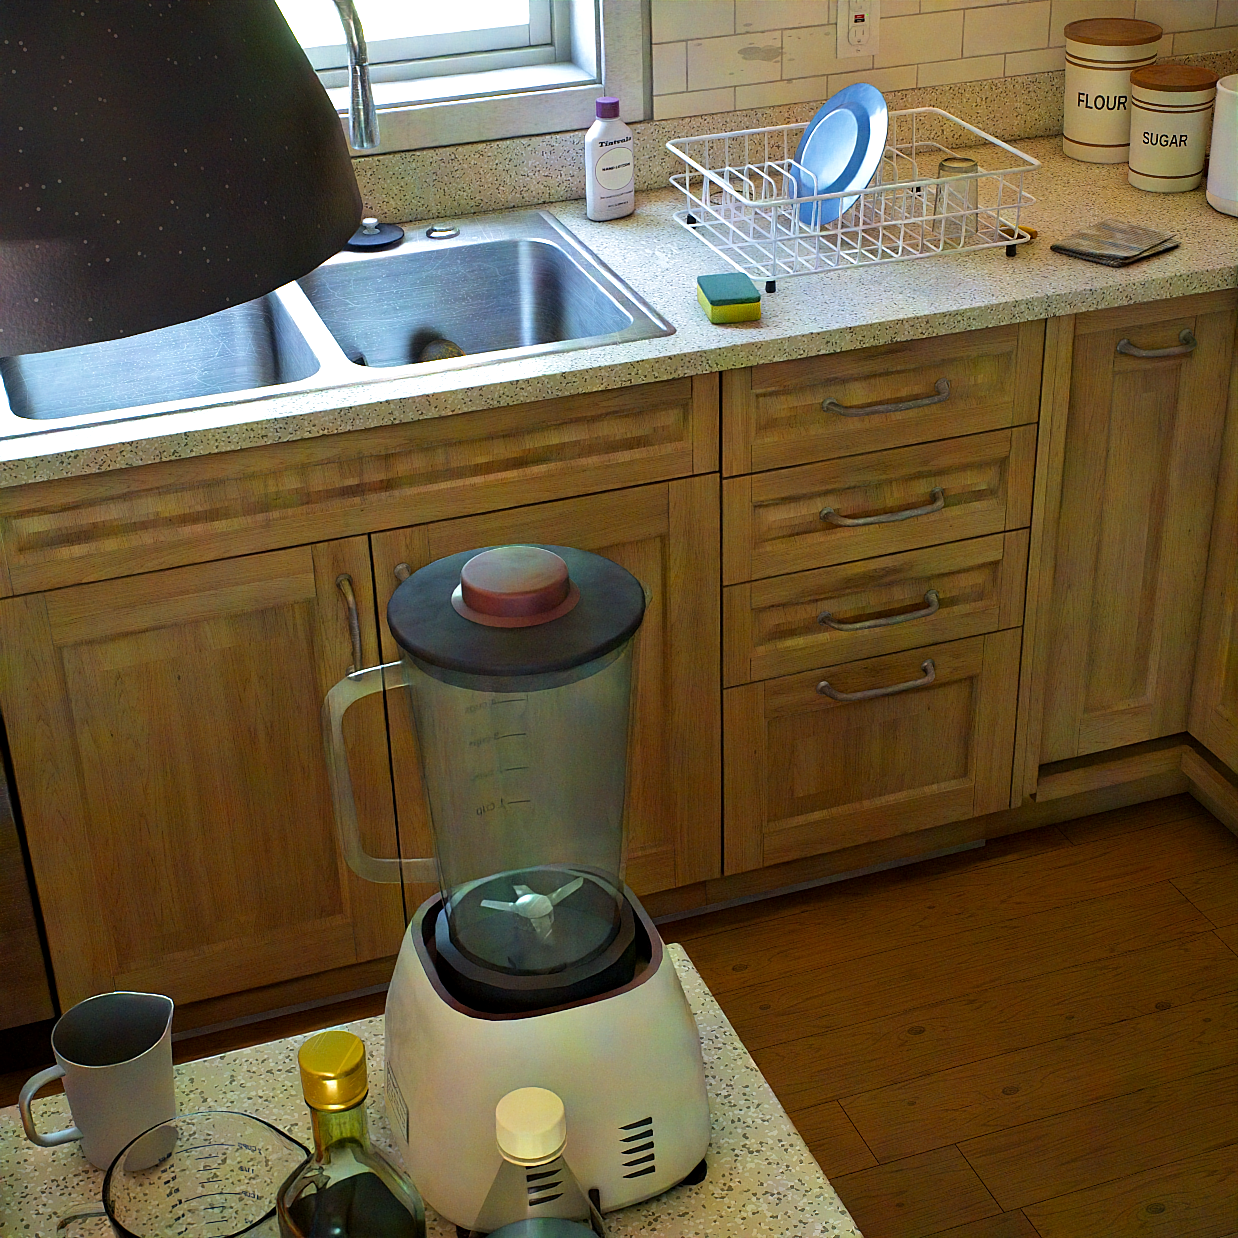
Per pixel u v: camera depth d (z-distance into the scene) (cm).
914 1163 258.9
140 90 58.2
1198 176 302.4
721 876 303.0
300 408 240.3
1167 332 281.0
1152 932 298.2
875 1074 273.4
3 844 254.0
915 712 293.4
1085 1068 273.3
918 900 306.3
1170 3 327.2
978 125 323.9
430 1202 126.9
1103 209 296.2
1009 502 282.2
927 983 289.5
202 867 264.6
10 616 240.4
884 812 299.5
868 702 290.4
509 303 294.7
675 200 305.1
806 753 289.9
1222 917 300.8
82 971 265.3
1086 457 285.8
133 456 234.4
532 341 297.5
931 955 294.9
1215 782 307.3
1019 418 276.5
